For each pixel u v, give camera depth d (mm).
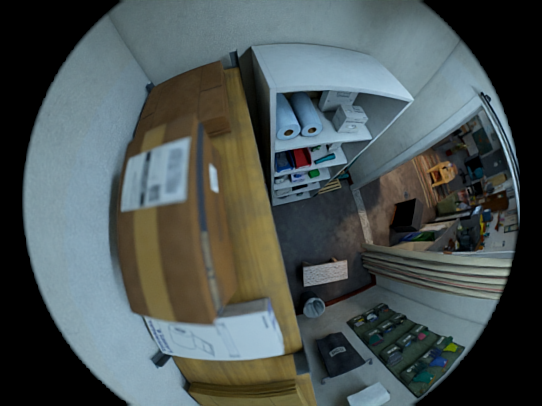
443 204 1666
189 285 128
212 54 363
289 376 191
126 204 147
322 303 1434
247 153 315
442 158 2303
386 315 933
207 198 196
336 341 835
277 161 943
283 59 331
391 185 2099
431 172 2040
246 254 267
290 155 889
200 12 176
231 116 342
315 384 474
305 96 576
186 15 166
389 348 498
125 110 255
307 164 945
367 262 1651
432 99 482
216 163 265
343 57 354
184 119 177
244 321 189
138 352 120
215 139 326
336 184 1845
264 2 190
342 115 553
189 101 289
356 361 532
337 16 232
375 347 617
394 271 1113
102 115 170
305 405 121
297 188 1578
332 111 677
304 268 1561
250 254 267
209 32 267
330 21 261
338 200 2044
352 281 1767
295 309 1696
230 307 229
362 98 596
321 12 226
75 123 92
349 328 1019
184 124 175
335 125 639
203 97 290
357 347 721
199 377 178
